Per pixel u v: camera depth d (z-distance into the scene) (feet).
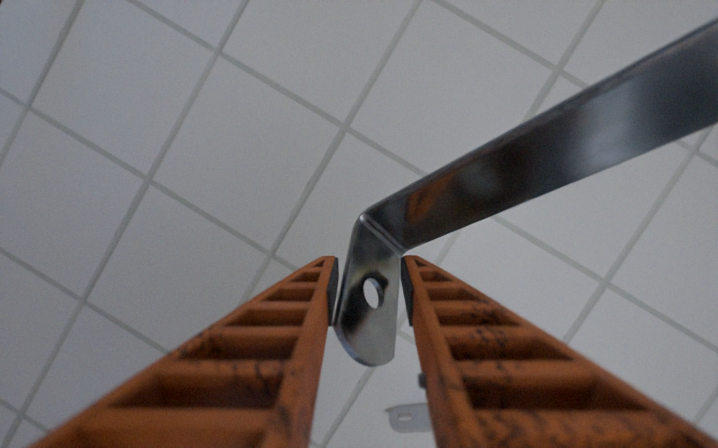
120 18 1.042
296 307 0.267
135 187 1.068
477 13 0.987
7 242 1.101
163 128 1.054
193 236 1.067
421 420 0.980
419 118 1.011
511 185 0.328
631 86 0.247
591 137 0.281
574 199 1.000
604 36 0.972
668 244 0.993
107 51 1.050
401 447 1.068
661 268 0.997
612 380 0.182
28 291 1.106
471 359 0.231
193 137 1.050
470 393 0.194
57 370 1.115
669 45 0.230
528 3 0.978
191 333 1.084
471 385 0.192
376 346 0.326
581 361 0.197
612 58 0.974
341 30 1.009
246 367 0.198
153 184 1.065
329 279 0.322
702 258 0.990
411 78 1.006
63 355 1.111
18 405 1.129
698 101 0.249
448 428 0.170
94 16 1.046
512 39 0.985
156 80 1.047
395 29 1.001
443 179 0.334
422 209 0.368
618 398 0.177
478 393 0.194
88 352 1.106
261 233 1.055
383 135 1.019
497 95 0.996
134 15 1.040
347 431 1.074
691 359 1.007
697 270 0.992
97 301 1.095
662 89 0.246
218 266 1.068
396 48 1.004
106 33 1.047
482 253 1.022
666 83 0.243
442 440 0.185
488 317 0.264
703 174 0.977
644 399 0.168
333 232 1.043
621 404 0.175
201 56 1.035
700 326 1.000
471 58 0.994
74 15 1.049
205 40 1.032
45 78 1.065
